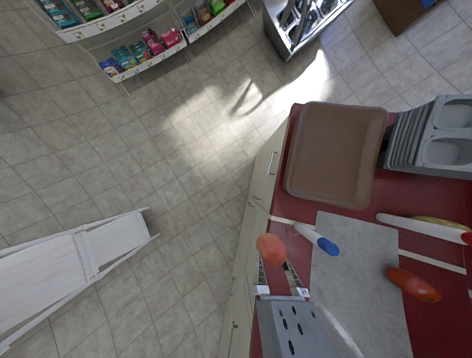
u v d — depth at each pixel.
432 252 0.435
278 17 1.205
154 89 1.372
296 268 0.424
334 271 0.424
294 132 0.431
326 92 1.386
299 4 1.270
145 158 1.314
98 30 0.979
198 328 1.201
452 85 1.385
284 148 0.457
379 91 1.386
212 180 1.303
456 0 1.434
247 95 1.379
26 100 1.342
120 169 1.303
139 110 1.353
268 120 1.359
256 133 1.347
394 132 0.412
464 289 0.429
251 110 1.366
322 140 0.433
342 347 0.411
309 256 0.428
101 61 1.126
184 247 1.248
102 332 1.201
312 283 0.421
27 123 1.327
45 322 1.210
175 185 1.295
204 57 1.405
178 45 1.221
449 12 1.429
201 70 1.394
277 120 1.360
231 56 1.409
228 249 1.250
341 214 0.439
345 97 1.382
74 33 0.959
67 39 0.968
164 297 1.216
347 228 0.435
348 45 1.420
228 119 1.356
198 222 1.268
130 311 1.209
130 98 1.361
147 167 1.307
